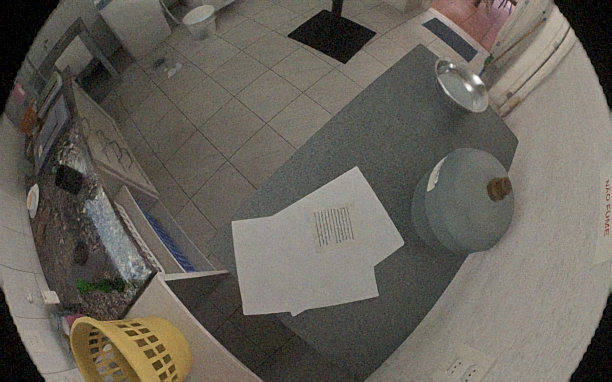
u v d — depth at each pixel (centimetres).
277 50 175.3
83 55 104.4
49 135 57.3
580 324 9.3
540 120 53.0
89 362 28.0
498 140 64.9
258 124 161.0
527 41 109.1
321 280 55.6
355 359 51.9
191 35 181.2
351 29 180.8
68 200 56.6
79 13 83.5
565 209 26.4
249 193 151.7
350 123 63.7
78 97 87.4
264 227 57.8
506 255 40.5
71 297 49.8
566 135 33.1
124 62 177.3
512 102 80.1
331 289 55.1
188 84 168.2
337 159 61.6
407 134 63.6
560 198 29.5
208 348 51.5
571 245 20.6
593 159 18.7
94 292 51.3
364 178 60.6
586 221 18.0
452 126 64.8
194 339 51.8
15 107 43.1
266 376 117.9
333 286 55.3
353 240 57.5
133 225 93.6
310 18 182.9
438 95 67.0
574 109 29.5
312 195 59.5
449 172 41.5
